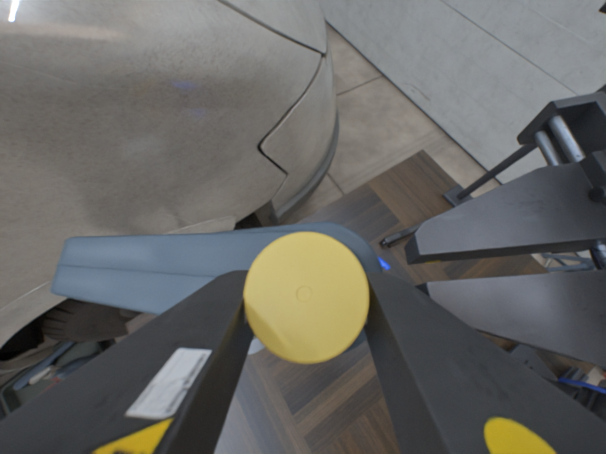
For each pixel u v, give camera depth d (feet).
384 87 6.383
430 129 5.844
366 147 5.530
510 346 1.474
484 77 4.489
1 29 0.562
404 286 0.279
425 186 1.922
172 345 0.187
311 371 1.375
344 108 6.004
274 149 1.611
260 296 0.249
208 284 0.277
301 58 1.410
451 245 0.301
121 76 0.749
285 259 0.255
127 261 0.409
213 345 0.187
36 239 1.032
